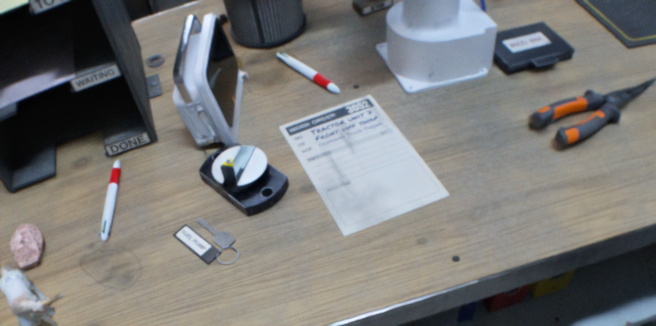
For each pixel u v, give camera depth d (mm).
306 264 632
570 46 720
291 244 650
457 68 721
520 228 606
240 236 669
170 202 718
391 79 766
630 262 1022
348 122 732
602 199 605
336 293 607
